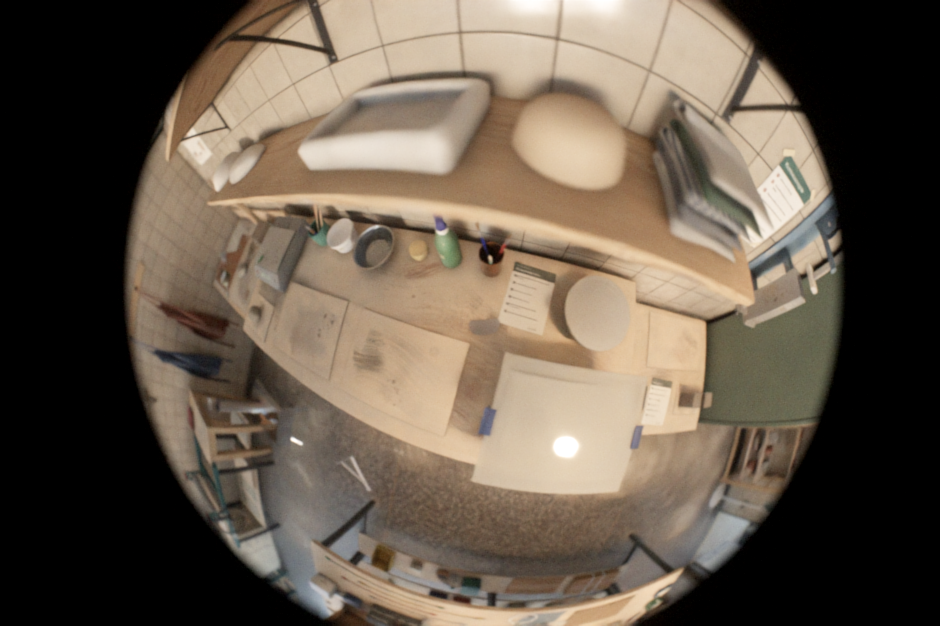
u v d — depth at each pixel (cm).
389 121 26.3
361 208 79.3
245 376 136.3
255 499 65.1
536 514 107.0
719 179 12.4
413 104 27.8
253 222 110.6
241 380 129.2
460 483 119.7
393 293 75.2
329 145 22.0
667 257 20.2
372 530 97.3
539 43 20.4
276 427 100.1
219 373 98.6
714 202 14.3
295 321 71.9
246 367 139.6
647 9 7.6
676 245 20.7
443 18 18.0
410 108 27.3
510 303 72.7
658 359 78.9
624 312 59.6
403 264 78.8
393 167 24.6
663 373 76.8
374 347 68.5
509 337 69.2
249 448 87.7
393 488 116.3
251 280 92.2
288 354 67.1
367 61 25.2
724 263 19.6
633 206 22.5
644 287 78.6
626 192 23.3
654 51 13.6
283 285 74.9
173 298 46.9
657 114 23.4
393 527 101.1
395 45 22.6
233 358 121.6
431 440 58.7
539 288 74.0
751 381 40.4
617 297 61.2
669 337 81.7
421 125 25.0
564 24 16.1
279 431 101.4
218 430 56.6
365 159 23.8
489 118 28.7
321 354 67.5
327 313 72.9
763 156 12.9
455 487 118.5
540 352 67.2
